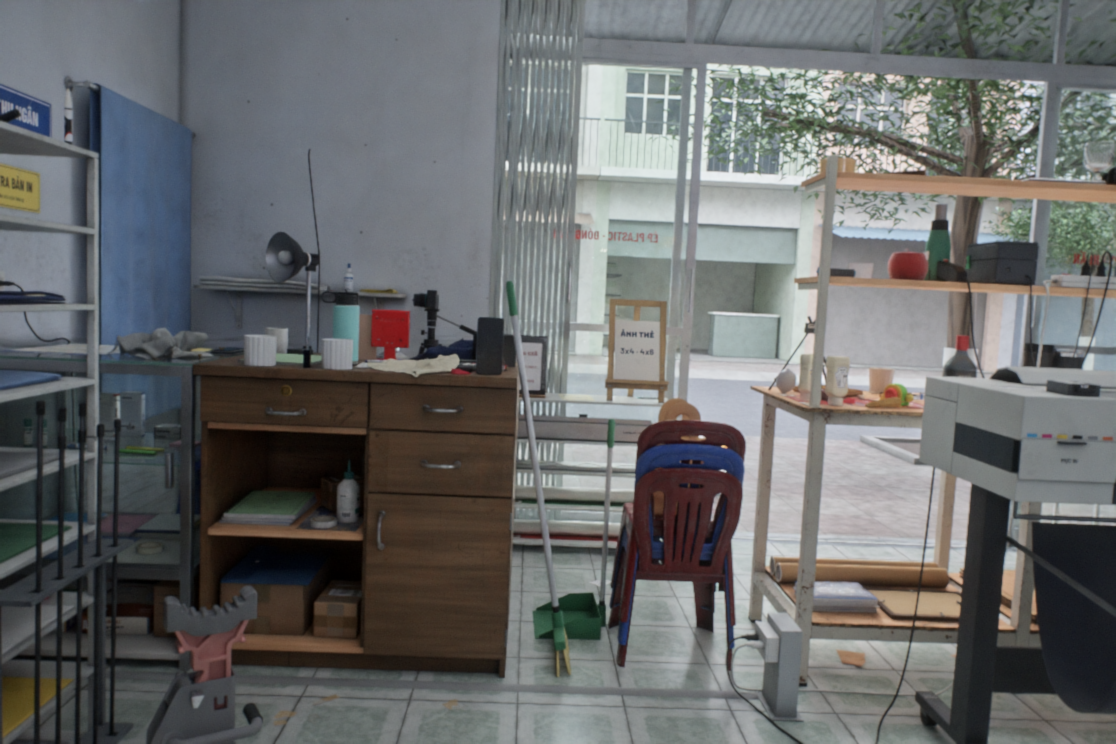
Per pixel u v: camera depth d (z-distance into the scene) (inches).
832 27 218.23
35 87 108.04
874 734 89.10
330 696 91.94
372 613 96.37
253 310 155.28
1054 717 94.79
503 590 96.52
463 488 95.37
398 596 96.28
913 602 106.21
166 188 139.59
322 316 155.68
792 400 102.18
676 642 111.00
